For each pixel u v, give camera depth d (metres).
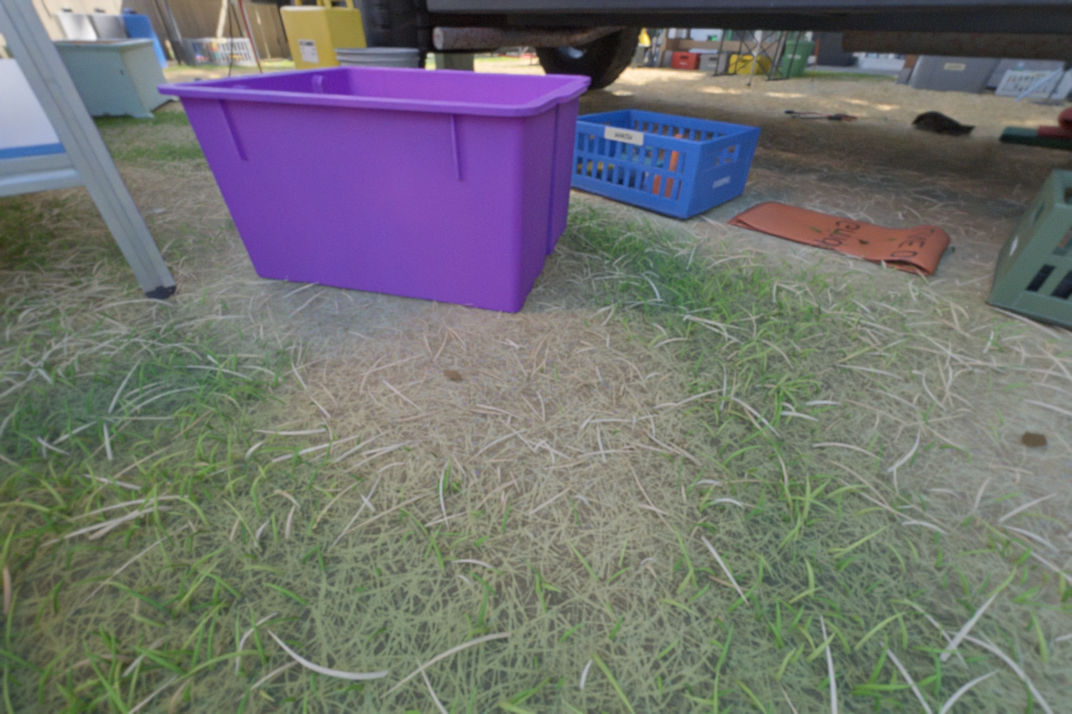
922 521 0.416
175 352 0.584
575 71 3.205
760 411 0.533
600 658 0.310
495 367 0.583
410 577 0.360
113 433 0.484
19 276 0.743
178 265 0.808
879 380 0.587
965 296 0.778
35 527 0.394
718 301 0.748
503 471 0.446
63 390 0.535
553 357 0.603
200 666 0.288
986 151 1.806
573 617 0.339
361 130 0.576
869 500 0.433
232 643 0.322
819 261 0.885
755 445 0.488
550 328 0.662
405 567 0.367
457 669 0.310
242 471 0.445
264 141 0.618
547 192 0.733
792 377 0.588
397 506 0.388
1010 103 3.155
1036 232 0.661
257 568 0.366
